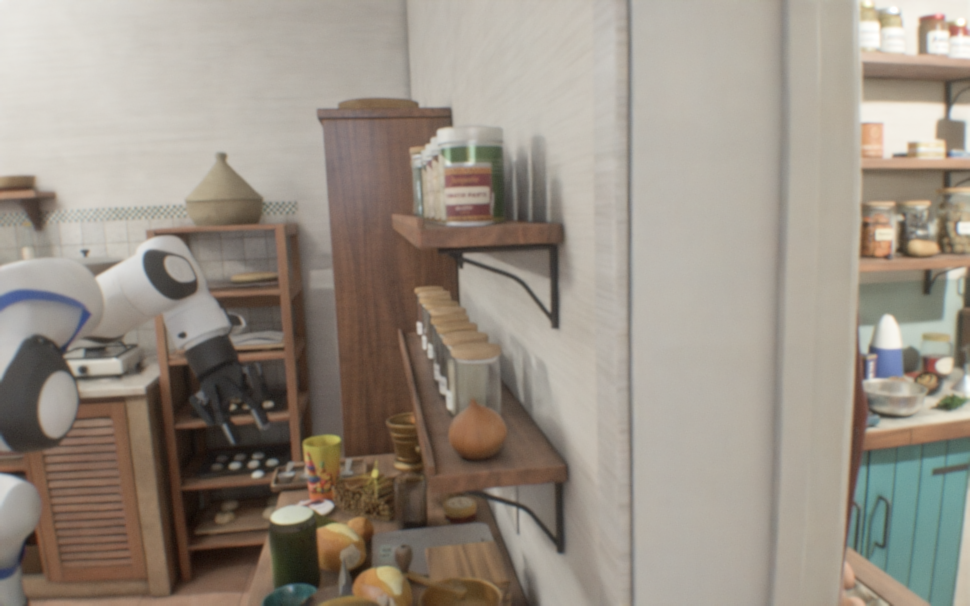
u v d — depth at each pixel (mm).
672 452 619
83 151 3134
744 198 597
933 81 2331
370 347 1827
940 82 2336
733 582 645
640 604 634
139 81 3129
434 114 1773
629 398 614
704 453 623
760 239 604
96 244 3191
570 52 739
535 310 965
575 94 729
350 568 1222
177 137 3184
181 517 2913
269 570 1259
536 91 894
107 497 2766
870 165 2031
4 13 3001
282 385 3395
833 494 648
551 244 826
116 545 2795
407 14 3248
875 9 2153
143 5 3088
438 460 859
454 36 1652
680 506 627
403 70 3286
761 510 639
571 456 822
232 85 3189
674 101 578
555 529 923
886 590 1132
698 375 613
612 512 639
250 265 3300
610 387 624
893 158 2040
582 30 695
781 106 591
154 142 3173
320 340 3395
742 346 615
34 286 770
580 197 730
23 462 2738
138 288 1052
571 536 844
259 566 1274
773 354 620
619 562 633
